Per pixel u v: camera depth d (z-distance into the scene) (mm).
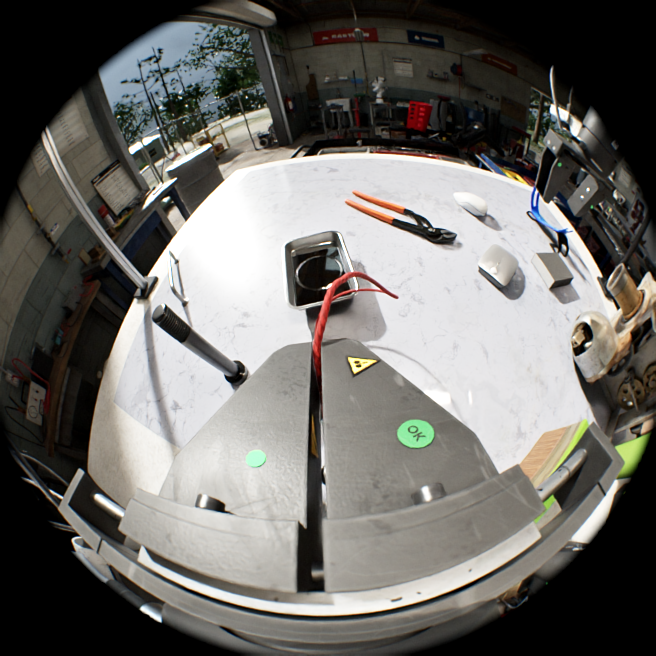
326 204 442
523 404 194
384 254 343
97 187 693
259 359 282
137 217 846
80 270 766
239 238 427
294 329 297
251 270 368
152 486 196
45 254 433
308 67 2744
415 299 294
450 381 232
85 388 816
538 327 237
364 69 2675
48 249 449
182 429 243
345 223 397
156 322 144
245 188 572
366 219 396
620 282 90
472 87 2194
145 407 264
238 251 403
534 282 276
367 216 401
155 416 255
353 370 70
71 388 525
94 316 936
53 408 361
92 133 391
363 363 72
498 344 241
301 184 517
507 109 2230
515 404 197
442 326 268
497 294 278
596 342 132
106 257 701
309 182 517
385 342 270
